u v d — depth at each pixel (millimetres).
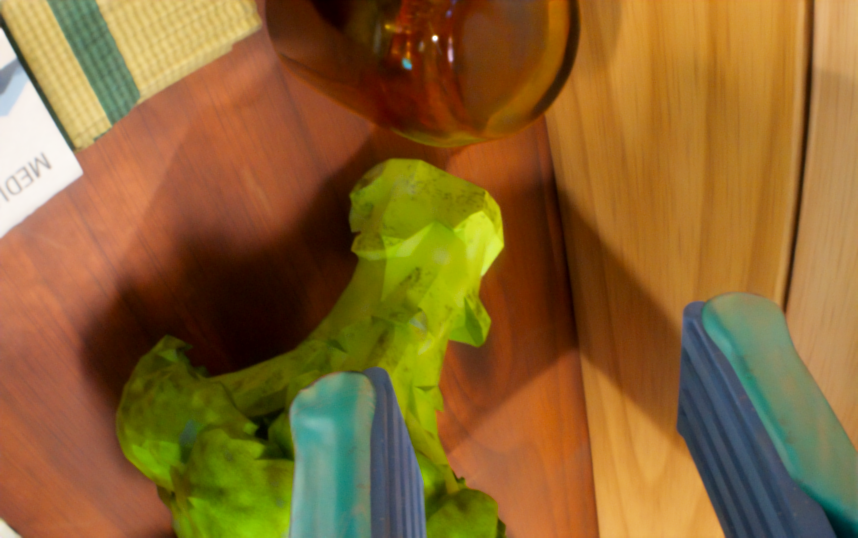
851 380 288
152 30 186
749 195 280
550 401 489
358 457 85
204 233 270
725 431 87
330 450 86
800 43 219
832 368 294
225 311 291
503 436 470
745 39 236
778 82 235
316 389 95
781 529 70
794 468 72
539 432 498
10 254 220
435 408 268
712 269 325
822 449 73
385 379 95
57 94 175
